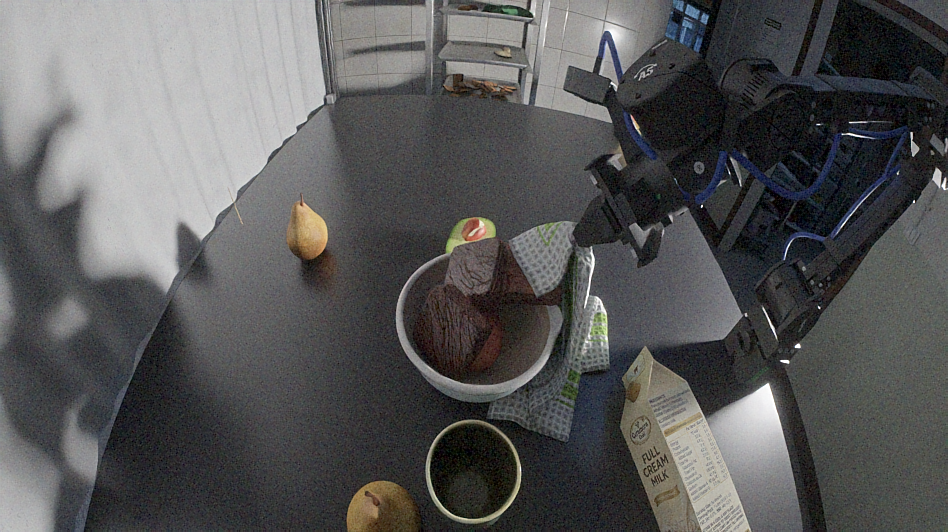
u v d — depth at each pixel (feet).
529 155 2.485
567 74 0.788
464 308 1.065
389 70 4.833
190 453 1.042
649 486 1.098
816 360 3.929
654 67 0.570
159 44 0.900
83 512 0.840
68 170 0.581
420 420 1.244
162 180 1.260
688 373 1.437
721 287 1.832
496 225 1.918
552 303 1.206
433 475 0.949
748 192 5.869
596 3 3.664
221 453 1.071
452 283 1.199
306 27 2.343
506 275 1.170
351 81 4.950
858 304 2.914
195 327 1.385
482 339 1.067
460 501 1.066
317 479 1.080
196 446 1.064
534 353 1.230
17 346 0.423
